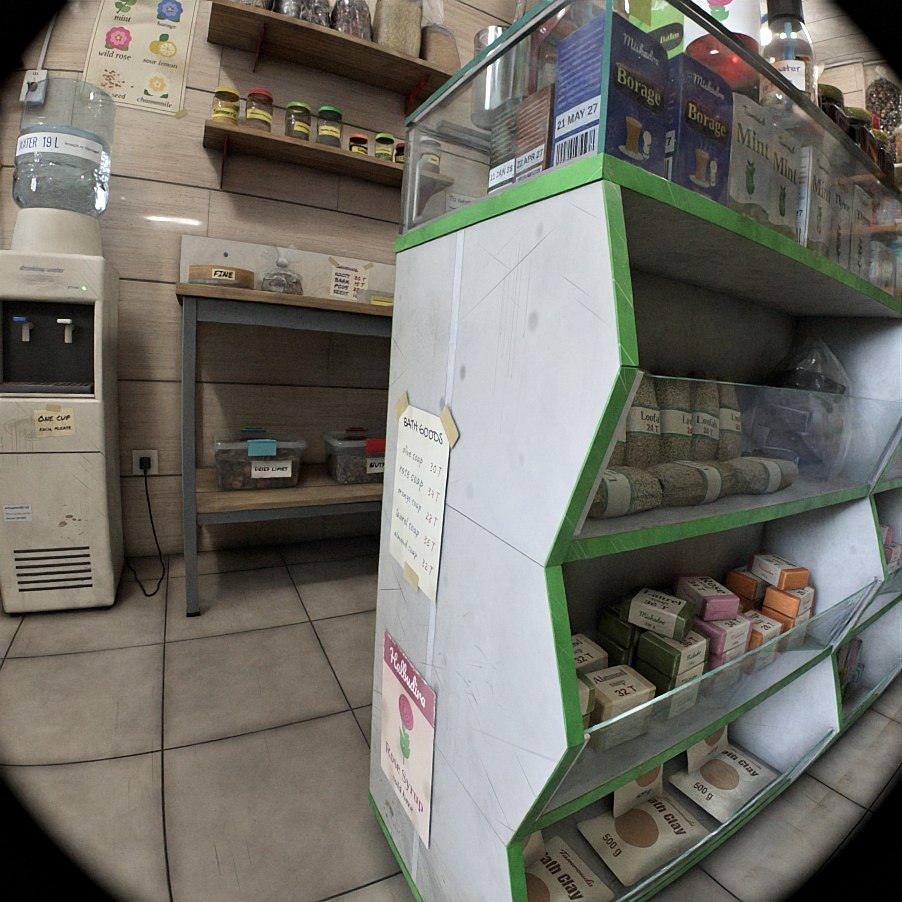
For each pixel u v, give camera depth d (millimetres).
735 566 897
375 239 1933
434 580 571
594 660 630
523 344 424
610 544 437
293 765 896
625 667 616
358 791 854
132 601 1396
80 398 1220
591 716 558
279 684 1129
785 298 711
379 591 741
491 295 468
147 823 714
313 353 1888
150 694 1027
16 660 1036
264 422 1840
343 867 701
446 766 552
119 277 1529
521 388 427
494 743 463
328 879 677
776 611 784
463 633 517
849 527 786
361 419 2026
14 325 1191
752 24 424
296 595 1558
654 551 760
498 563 459
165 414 1669
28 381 1230
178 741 909
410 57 1628
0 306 1151
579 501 378
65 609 1268
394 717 686
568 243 373
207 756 885
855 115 674
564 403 379
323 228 1830
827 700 798
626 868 656
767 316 820
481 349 484
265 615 1421
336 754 938
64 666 1059
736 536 880
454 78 531
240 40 1518
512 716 438
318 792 841
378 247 1945
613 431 357
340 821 786
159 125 1504
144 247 1551
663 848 679
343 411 1983
